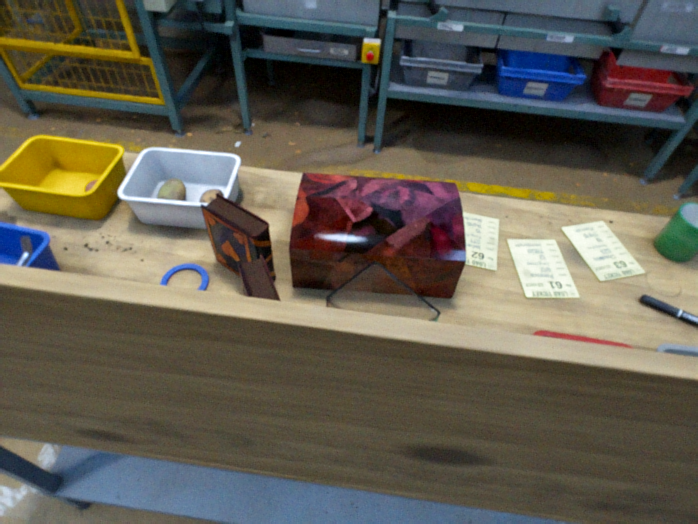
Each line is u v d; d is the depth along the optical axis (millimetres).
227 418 475
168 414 490
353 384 368
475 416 386
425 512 1215
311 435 482
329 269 788
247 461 600
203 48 2928
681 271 907
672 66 2032
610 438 385
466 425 404
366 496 1234
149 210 878
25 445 1483
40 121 2605
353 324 307
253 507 1204
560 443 408
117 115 2677
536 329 804
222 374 387
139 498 1206
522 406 358
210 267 859
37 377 453
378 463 530
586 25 1984
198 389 421
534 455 441
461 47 2336
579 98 2275
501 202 1013
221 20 3081
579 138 2742
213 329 326
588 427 373
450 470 514
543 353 299
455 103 2262
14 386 484
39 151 966
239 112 2748
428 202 808
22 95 2489
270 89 2937
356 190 825
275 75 3052
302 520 1190
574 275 887
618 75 2332
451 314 816
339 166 2469
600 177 2511
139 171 918
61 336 369
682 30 1915
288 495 1227
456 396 360
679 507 510
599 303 847
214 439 541
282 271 861
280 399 414
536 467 468
